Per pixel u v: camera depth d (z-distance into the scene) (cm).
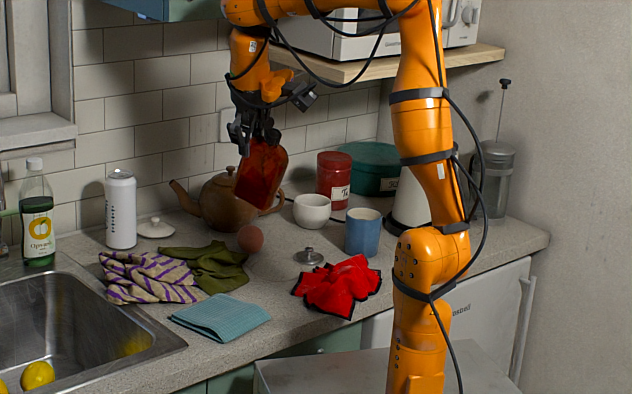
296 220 218.1
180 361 159.5
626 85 203.6
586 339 225.0
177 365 158.3
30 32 194.4
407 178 213.6
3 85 197.5
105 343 181.1
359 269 186.9
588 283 221.3
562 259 225.5
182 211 222.5
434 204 145.8
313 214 214.8
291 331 173.0
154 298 177.8
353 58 194.8
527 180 228.6
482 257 209.5
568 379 231.4
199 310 174.3
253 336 169.2
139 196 215.4
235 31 165.5
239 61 167.0
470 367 169.7
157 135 213.3
